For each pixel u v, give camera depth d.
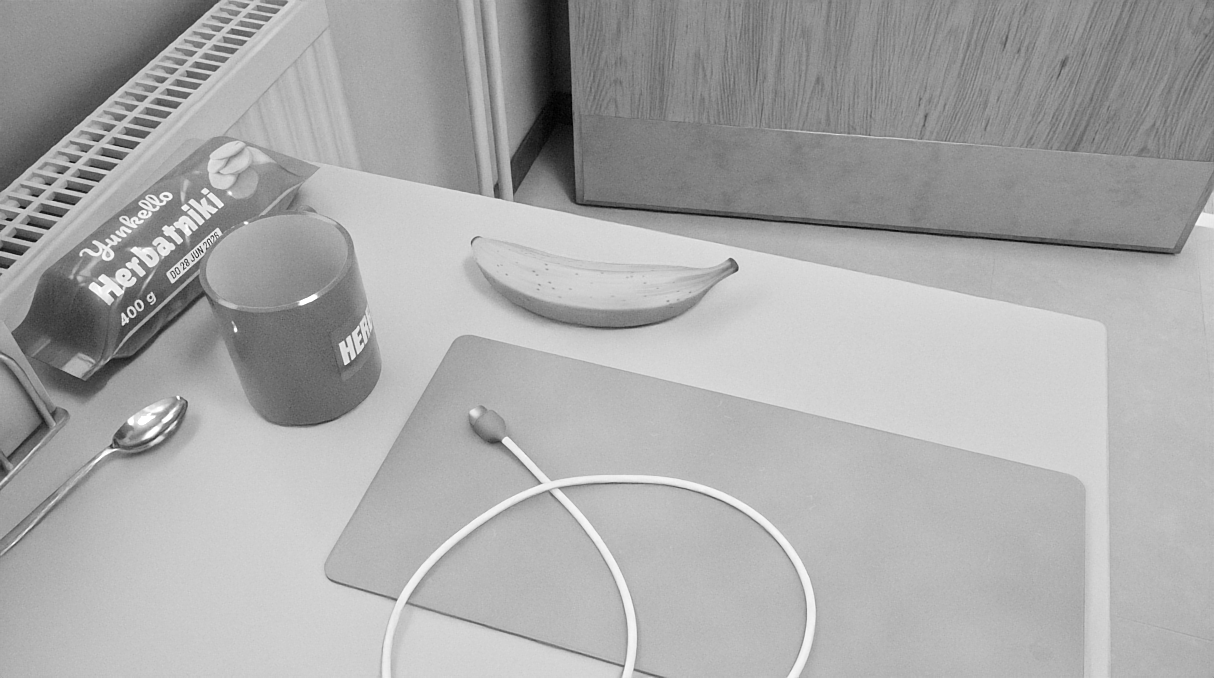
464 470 0.573
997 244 1.818
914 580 0.526
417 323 0.655
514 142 1.869
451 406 0.604
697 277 0.643
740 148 1.748
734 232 1.840
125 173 0.783
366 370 0.597
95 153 0.794
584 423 0.595
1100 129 1.635
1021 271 1.771
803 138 1.717
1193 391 1.588
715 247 0.704
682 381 0.622
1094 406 0.609
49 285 0.595
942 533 0.545
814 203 1.811
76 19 0.832
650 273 0.633
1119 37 1.522
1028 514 0.553
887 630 0.507
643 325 0.654
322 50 1.010
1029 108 1.625
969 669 0.494
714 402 0.606
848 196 1.791
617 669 0.497
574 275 0.632
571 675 0.495
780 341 0.644
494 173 1.807
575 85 1.701
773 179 1.785
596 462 0.577
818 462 0.577
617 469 0.573
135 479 0.573
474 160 1.706
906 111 1.657
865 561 0.534
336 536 0.548
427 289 0.676
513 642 0.507
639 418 0.598
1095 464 0.580
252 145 0.732
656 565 0.532
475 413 0.585
